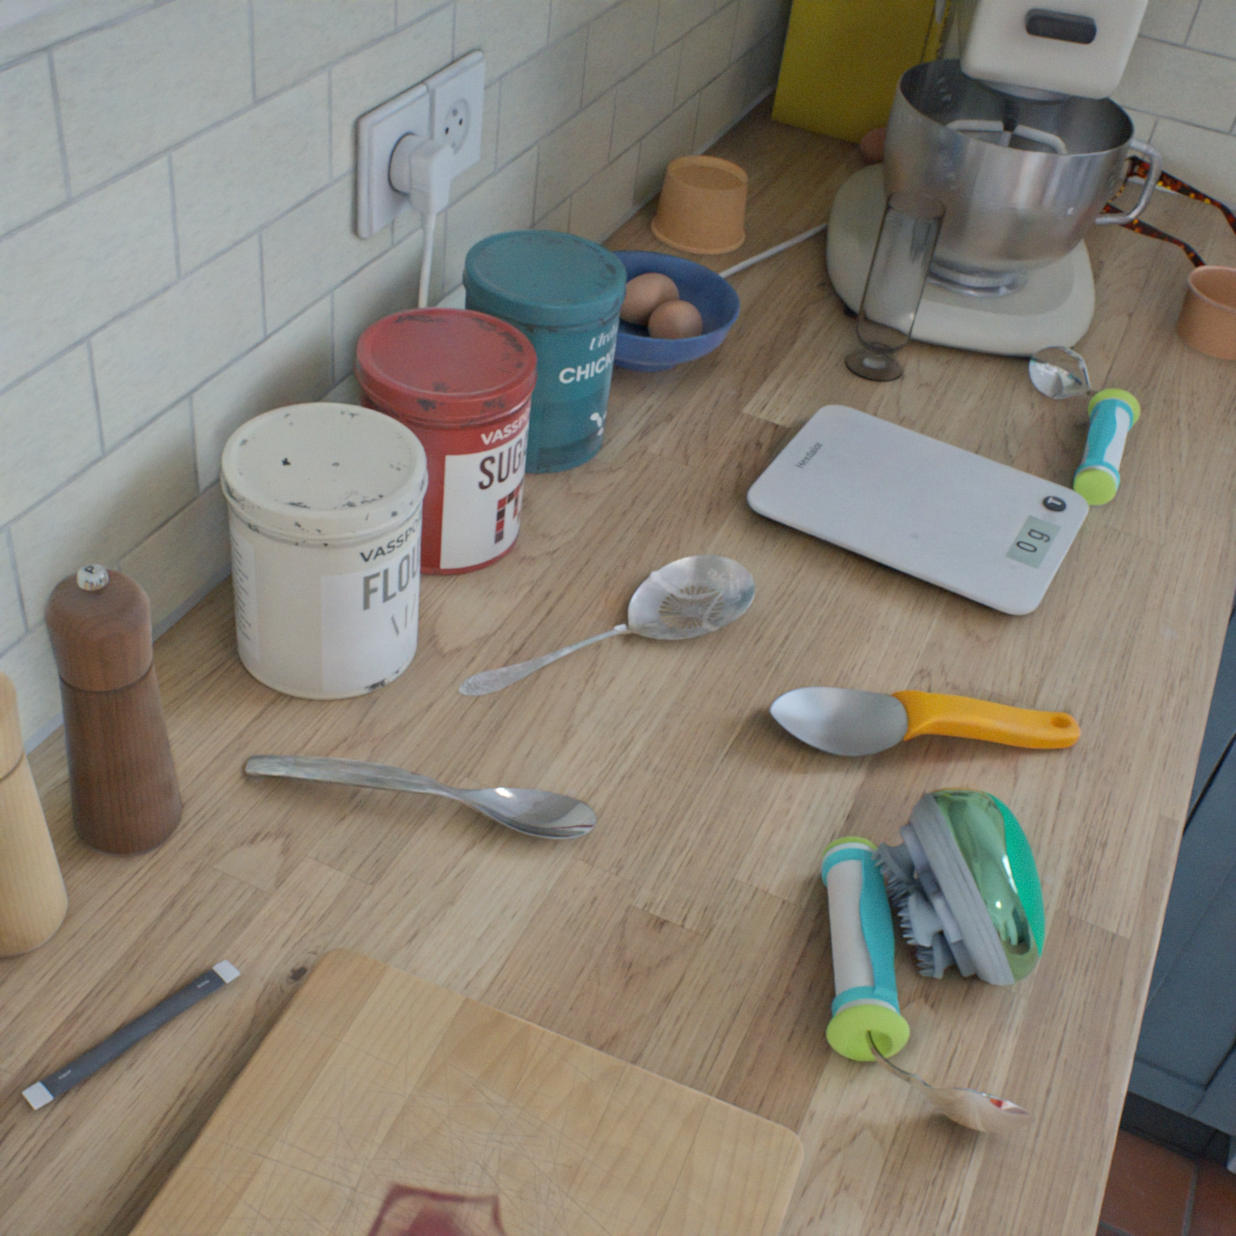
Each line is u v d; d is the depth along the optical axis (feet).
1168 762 3.083
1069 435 4.016
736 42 5.103
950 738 3.066
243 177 2.750
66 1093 2.260
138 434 2.739
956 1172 2.323
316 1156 2.151
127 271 2.539
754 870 2.741
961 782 2.973
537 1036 2.342
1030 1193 2.309
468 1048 2.313
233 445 2.775
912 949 2.643
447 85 3.251
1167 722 3.177
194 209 2.649
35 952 2.441
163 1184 2.169
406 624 2.960
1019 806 2.940
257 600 2.824
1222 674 4.225
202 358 2.840
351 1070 2.262
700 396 3.961
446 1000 2.374
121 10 2.297
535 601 3.251
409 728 2.919
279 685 2.943
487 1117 2.227
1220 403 4.237
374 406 3.062
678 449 3.759
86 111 2.307
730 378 4.047
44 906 2.407
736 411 3.924
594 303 3.341
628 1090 2.288
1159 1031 5.169
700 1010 2.497
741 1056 2.438
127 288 2.556
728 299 4.056
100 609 2.288
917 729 2.968
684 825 2.806
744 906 2.675
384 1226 2.084
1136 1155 5.735
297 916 2.552
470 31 3.344
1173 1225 5.530
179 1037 2.352
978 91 4.423
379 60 3.036
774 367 4.117
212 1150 2.141
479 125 3.461
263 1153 2.146
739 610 3.212
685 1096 2.291
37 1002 2.372
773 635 3.252
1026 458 3.905
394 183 3.170
